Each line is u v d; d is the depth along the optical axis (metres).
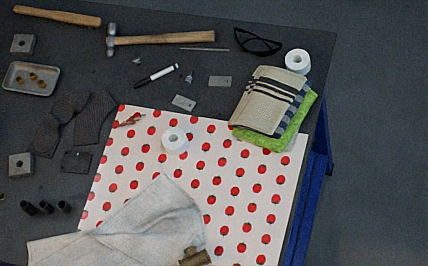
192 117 2.020
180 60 2.106
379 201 2.722
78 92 2.115
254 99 1.959
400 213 2.690
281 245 1.829
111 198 1.965
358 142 2.831
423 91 2.868
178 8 3.237
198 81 2.067
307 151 1.922
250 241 1.848
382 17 3.034
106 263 1.881
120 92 2.098
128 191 1.964
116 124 2.054
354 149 2.822
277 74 1.978
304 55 1.994
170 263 1.859
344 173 2.790
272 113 1.927
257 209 1.879
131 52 2.147
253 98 1.962
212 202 1.908
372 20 3.037
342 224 2.712
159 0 3.273
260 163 1.928
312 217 2.551
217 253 1.851
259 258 1.826
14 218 1.997
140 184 1.966
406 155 2.775
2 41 2.248
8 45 2.238
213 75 2.066
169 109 2.047
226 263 1.836
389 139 2.813
